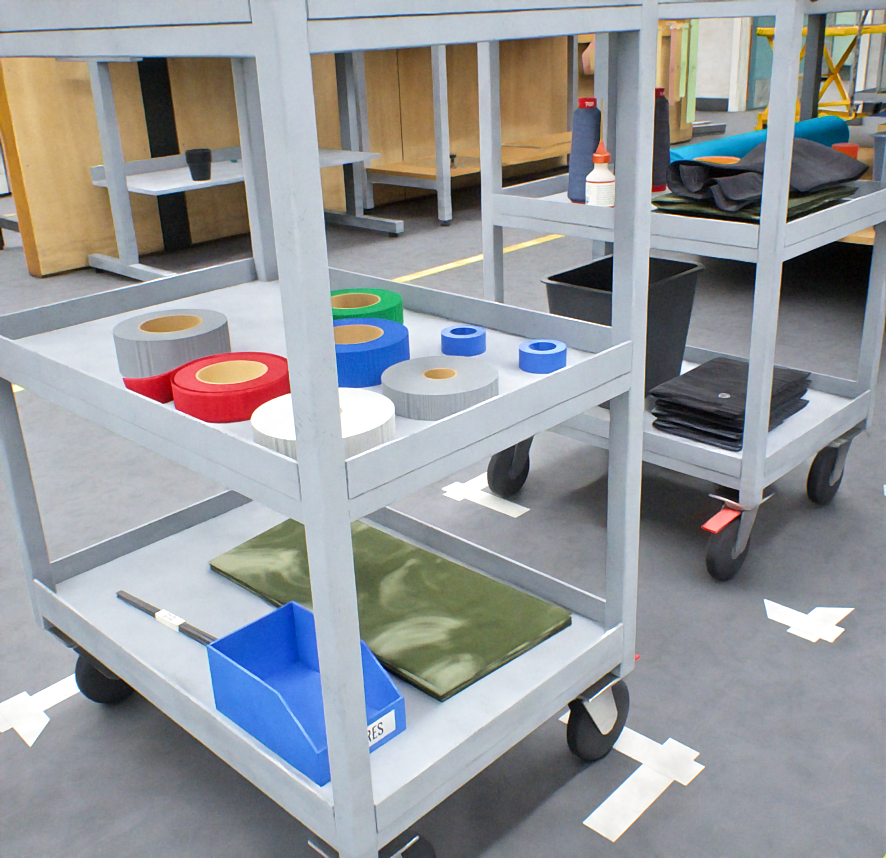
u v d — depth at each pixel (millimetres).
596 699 1099
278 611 1026
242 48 617
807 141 1563
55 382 968
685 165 1487
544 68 5083
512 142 4884
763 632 1375
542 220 1546
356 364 928
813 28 3746
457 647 1057
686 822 1063
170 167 3626
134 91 3561
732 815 1069
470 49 4684
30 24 793
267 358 941
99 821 1098
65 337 1129
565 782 1125
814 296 2900
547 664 1046
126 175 3512
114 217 3321
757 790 1102
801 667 1300
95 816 1105
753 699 1245
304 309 653
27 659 1385
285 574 1210
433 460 778
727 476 1448
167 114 3671
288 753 917
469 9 694
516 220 1582
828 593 1458
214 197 3893
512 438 845
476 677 1019
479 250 3626
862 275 3095
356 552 1252
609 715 1129
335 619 742
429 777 873
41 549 1187
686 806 1084
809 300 2864
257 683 918
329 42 618
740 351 2474
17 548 1682
